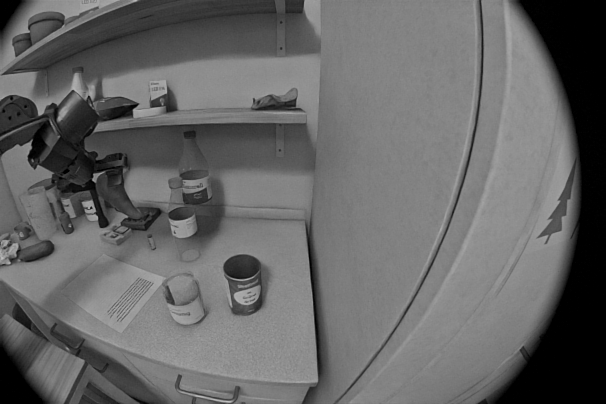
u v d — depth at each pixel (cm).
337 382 23.8
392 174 16.7
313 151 66.8
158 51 57.1
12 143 16.4
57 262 47.4
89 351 42.5
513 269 8.7
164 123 45.0
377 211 19.6
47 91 62.1
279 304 43.5
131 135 68.9
